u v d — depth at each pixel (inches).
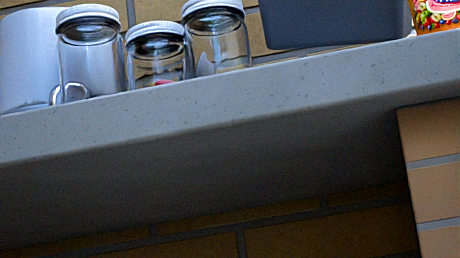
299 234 59.33
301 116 47.56
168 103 48.30
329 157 53.39
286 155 52.31
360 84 46.83
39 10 55.96
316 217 59.45
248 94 47.69
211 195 56.97
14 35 55.65
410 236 58.14
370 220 58.81
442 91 46.77
